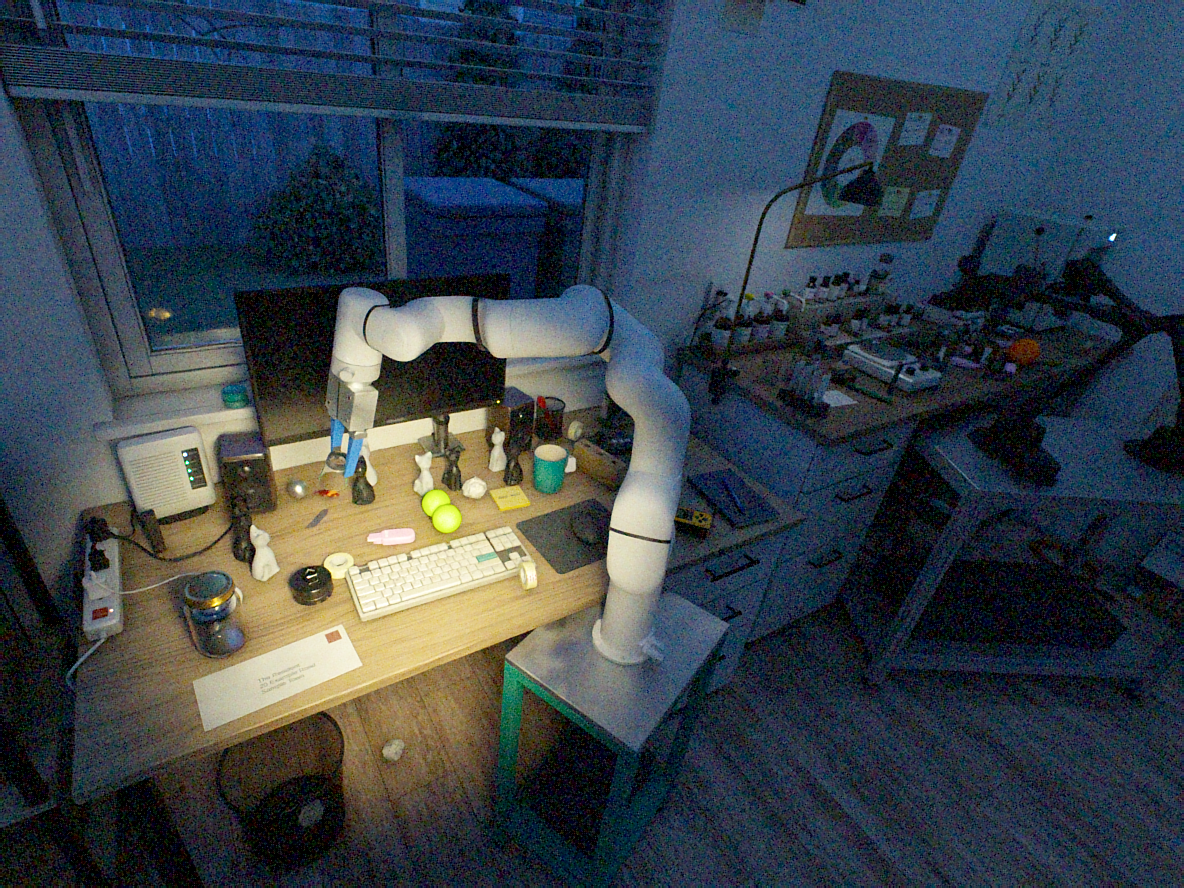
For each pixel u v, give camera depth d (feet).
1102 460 5.980
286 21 3.693
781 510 5.155
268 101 3.805
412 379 4.384
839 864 5.158
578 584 4.182
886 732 6.282
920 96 6.579
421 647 3.614
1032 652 6.744
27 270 3.557
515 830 4.705
